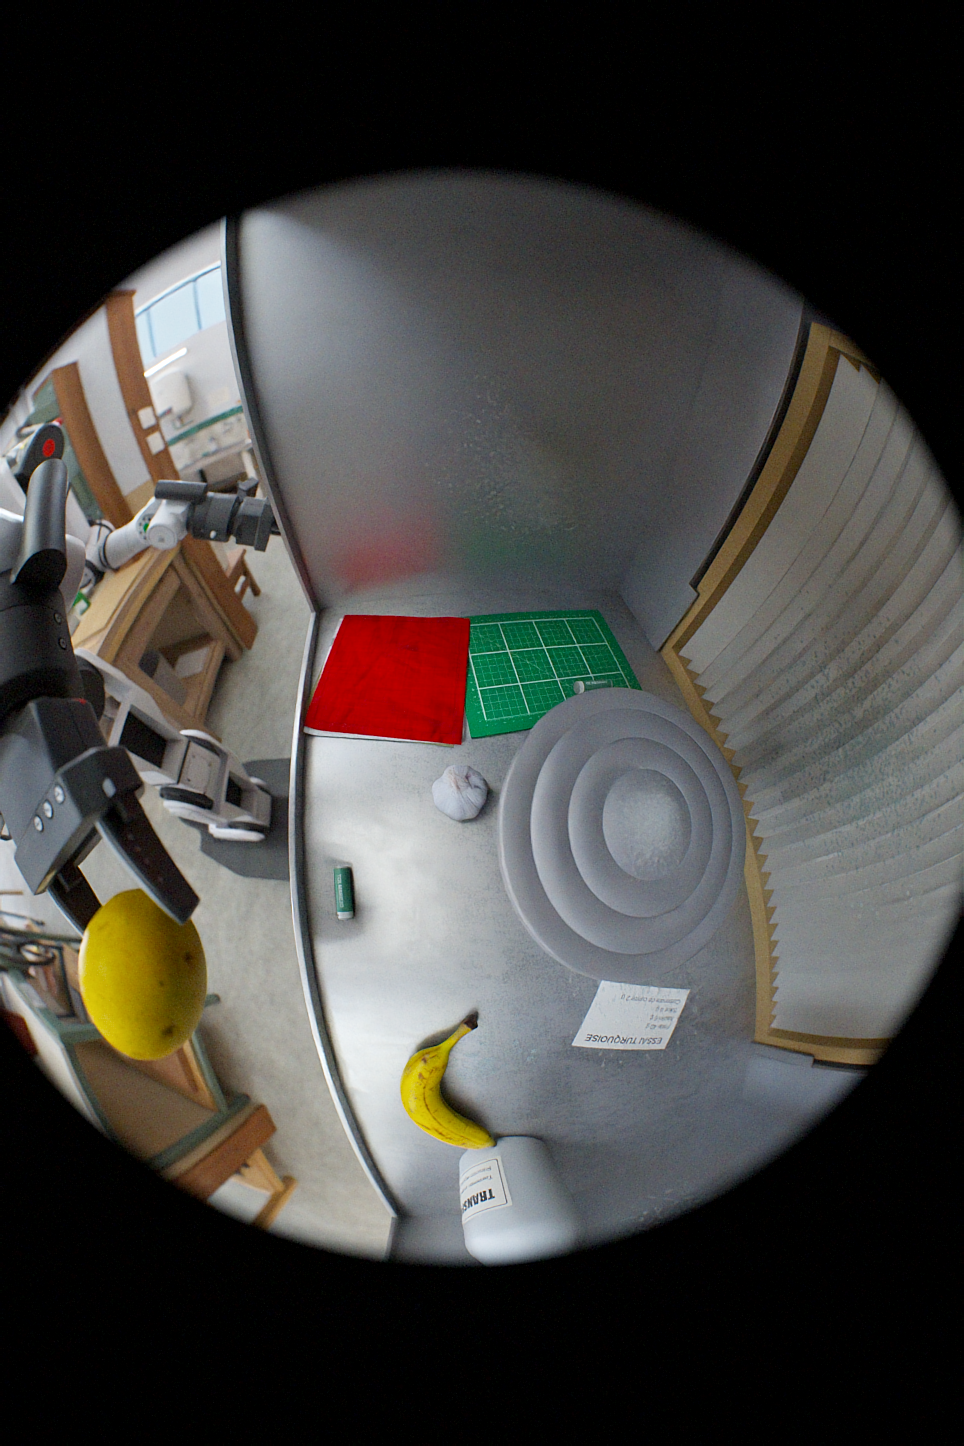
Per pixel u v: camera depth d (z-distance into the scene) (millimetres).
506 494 308
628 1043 162
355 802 288
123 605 600
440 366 167
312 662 366
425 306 106
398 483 279
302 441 209
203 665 1234
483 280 81
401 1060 164
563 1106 127
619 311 91
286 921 911
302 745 308
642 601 407
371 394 184
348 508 293
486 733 325
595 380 175
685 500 261
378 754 314
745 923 210
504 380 184
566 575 431
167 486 252
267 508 377
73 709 70
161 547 313
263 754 1238
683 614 329
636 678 369
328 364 144
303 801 285
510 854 170
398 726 325
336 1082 136
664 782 191
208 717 1314
